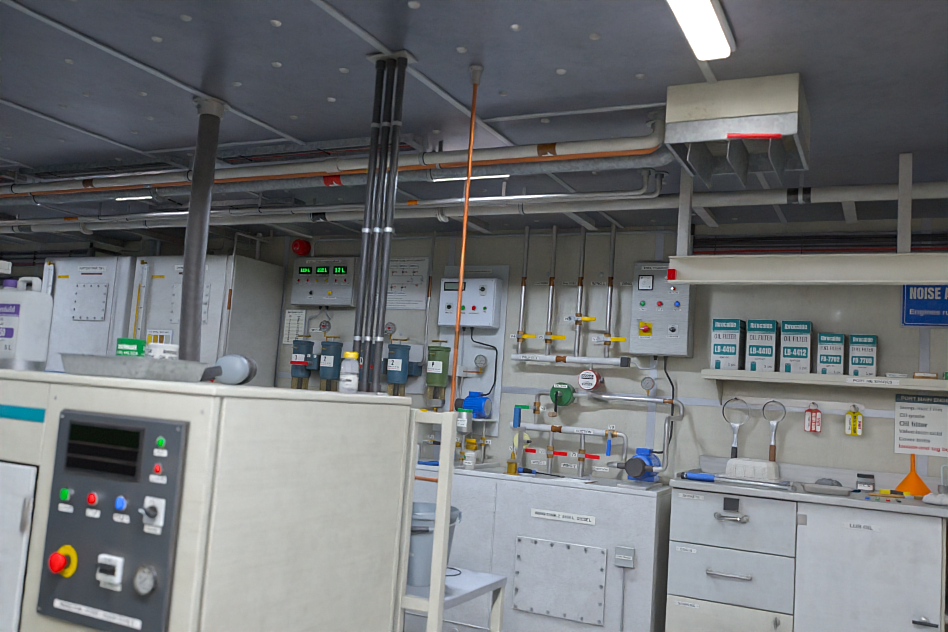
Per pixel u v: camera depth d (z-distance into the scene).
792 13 1.931
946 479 3.555
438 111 2.771
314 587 1.856
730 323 3.866
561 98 2.573
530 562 3.685
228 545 1.610
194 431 1.578
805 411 3.817
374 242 2.282
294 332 5.195
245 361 2.239
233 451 1.618
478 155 2.906
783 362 3.767
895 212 3.658
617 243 4.342
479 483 3.848
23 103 2.997
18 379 1.815
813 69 2.230
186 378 1.976
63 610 1.655
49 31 2.338
